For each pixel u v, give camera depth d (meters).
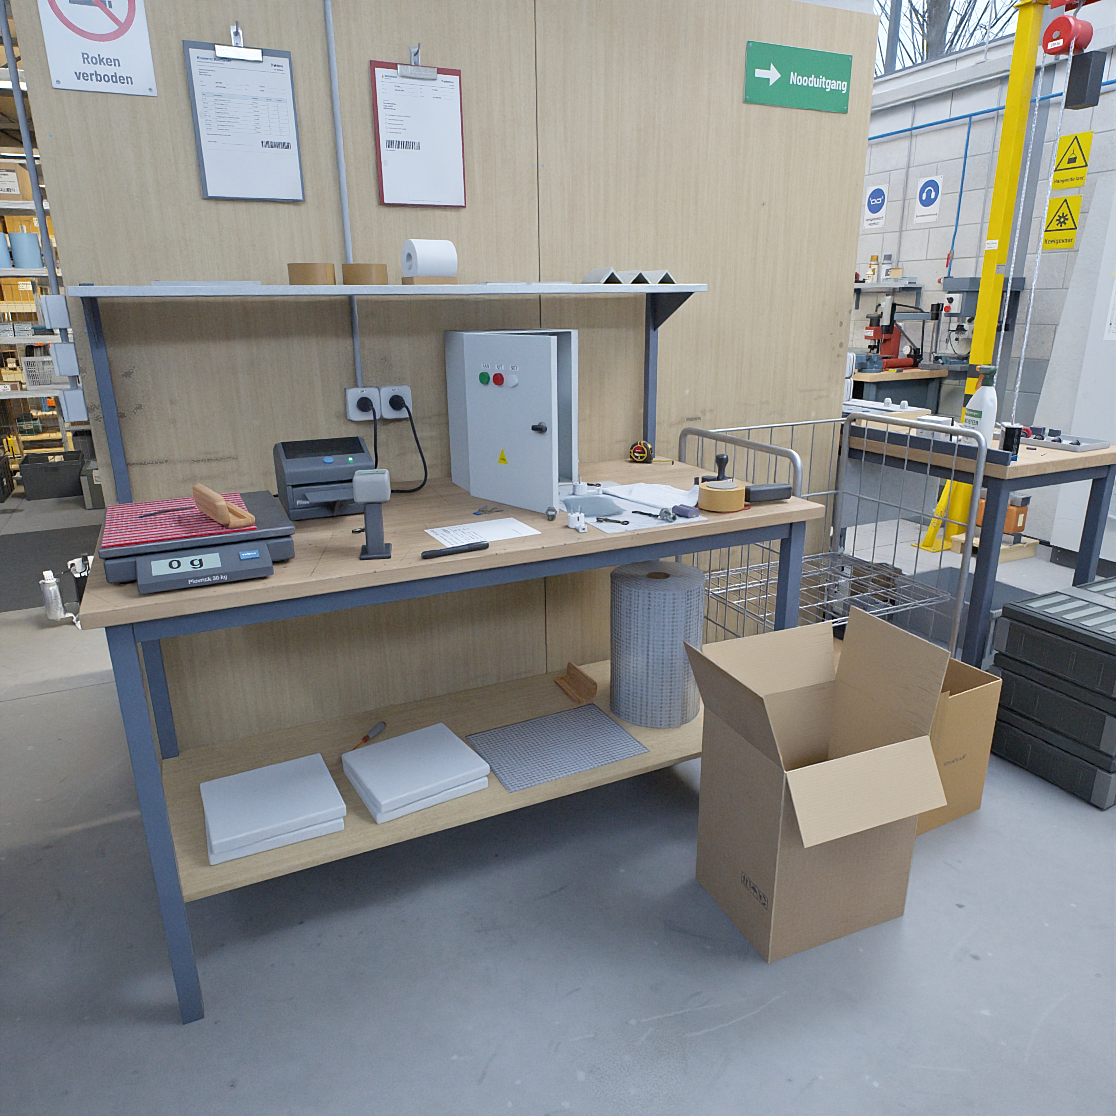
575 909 1.924
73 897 1.983
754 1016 1.632
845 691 1.981
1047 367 4.845
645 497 2.008
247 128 1.872
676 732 2.215
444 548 1.585
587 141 2.230
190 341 1.955
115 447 1.901
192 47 1.788
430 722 2.283
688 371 2.568
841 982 1.711
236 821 1.759
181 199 1.868
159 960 1.789
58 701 2.966
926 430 2.672
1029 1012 1.635
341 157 1.967
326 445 2.030
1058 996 1.671
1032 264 4.841
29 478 5.991
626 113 2.255
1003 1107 1.444
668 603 2.125
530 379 1.822
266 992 1.703
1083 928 1.849
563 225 2.266
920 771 1.719
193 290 1.675
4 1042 1.595
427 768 1.951
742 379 2.663
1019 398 5.032
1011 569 4.268
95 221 1.811
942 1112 1.437
